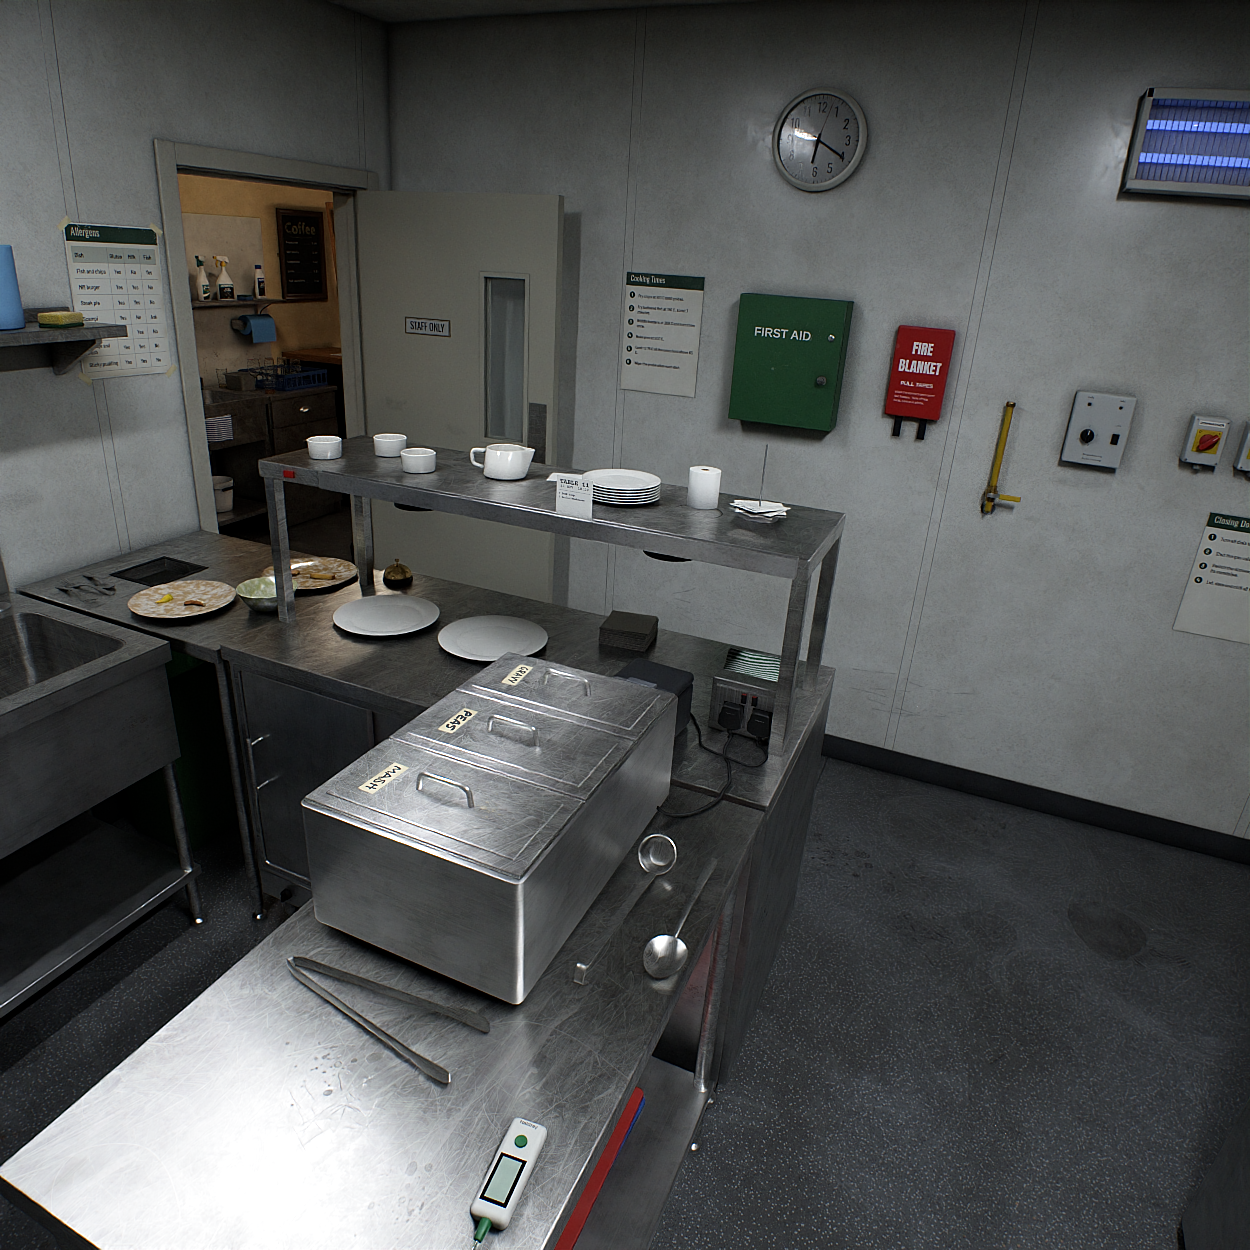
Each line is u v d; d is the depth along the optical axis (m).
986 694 3.067
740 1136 1.882
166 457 2.669
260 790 2.179
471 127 3.126
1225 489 2.546
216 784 2.673
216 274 5.345
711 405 3.121
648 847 1.371
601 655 2.078
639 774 1.332
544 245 2.953
